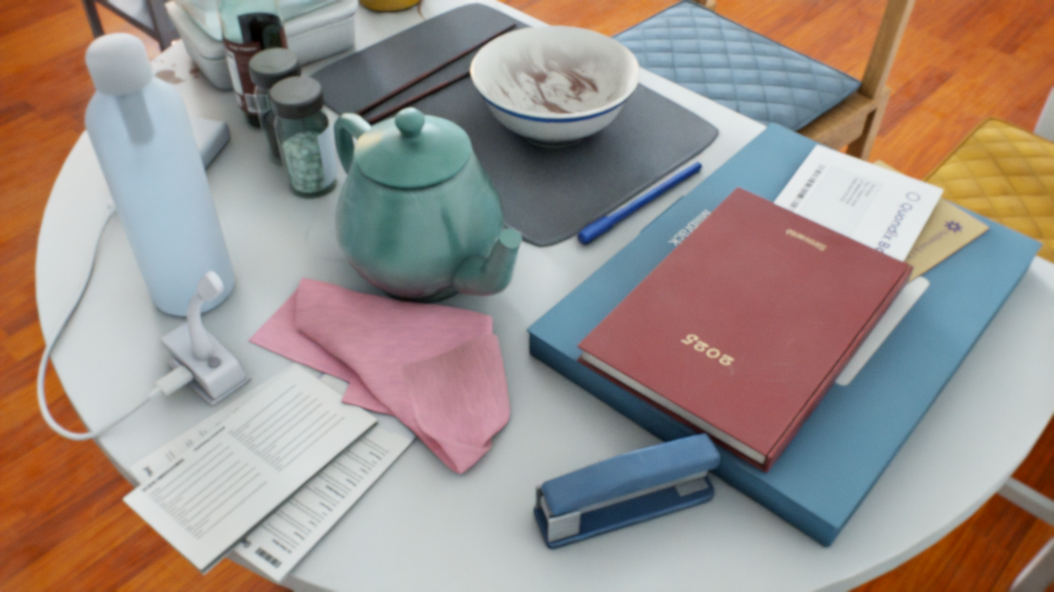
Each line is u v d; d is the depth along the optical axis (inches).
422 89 37.24
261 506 23.73
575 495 22.46
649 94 36.91
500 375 26.26
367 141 27.07
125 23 99.98
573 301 27.71
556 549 23.22
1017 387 26.67
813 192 30.70
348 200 27.28
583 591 22.43
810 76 57.44
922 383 25.46
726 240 28.30
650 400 25.00
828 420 24.61
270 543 23.20
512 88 35.67
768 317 26.13
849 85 57.38
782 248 28.00
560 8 101.34
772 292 26.78
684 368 24.97
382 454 25.10
